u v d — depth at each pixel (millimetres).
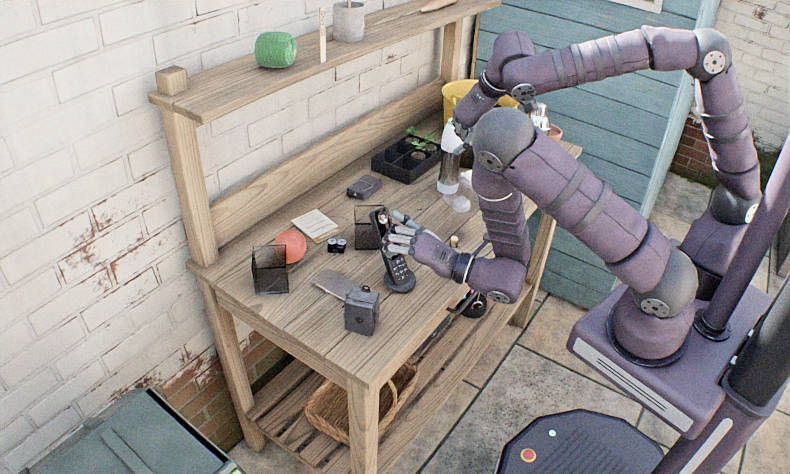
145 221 1139
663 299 769
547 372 2112
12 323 917
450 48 1852
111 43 901
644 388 882
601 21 1737
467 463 1772
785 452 1744
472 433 1874
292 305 1154
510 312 2024
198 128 1171
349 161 1629
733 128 889
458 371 1789
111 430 738
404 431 1589
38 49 780
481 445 1833
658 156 1866
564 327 2317
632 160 1921
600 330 960
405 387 1627
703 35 828
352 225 1391
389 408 1648
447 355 1847
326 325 1110
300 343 1078
